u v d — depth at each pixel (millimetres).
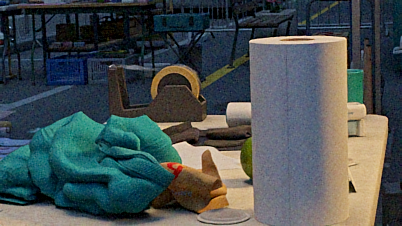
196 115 2231
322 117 1315
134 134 1446
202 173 1405
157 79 2248
